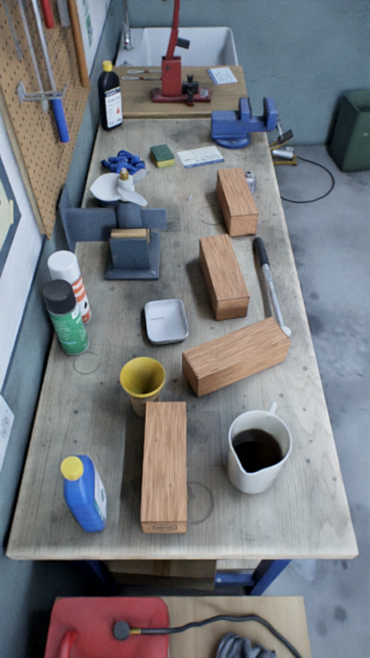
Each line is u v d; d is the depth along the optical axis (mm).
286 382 1048
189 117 1836
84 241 1256
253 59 2889
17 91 873
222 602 1082
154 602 925
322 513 869
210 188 1511
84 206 1456
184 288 1232
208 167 1587
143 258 1229
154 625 901
